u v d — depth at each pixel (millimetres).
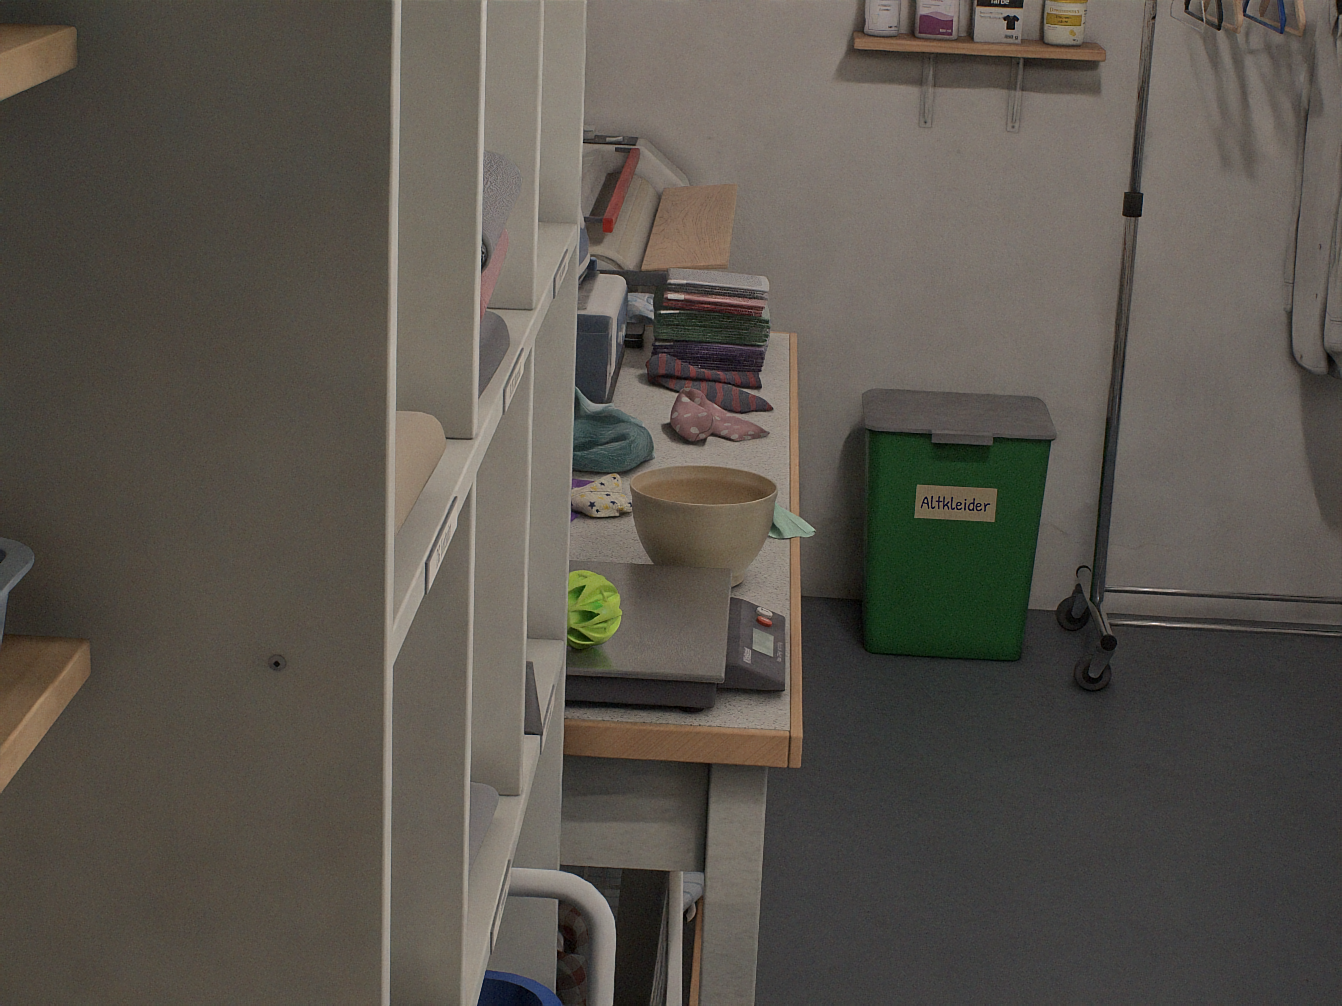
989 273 5325
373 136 1084
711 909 2447
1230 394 5378
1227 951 3948
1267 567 5483
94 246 1103
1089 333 5353
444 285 1473
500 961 2396
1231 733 4852
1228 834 4387
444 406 1493
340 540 1136
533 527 2274
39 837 1183
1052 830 4374
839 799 4467
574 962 2950
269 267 1102
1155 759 4709
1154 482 5440
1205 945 3966
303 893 1185
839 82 5228
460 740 1552
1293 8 5147
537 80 1800
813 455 5455
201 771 1170
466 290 1473
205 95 1083
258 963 1196
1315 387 5365
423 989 1600
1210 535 5467
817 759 4641
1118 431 5076
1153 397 5387
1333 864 4282
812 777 4558
